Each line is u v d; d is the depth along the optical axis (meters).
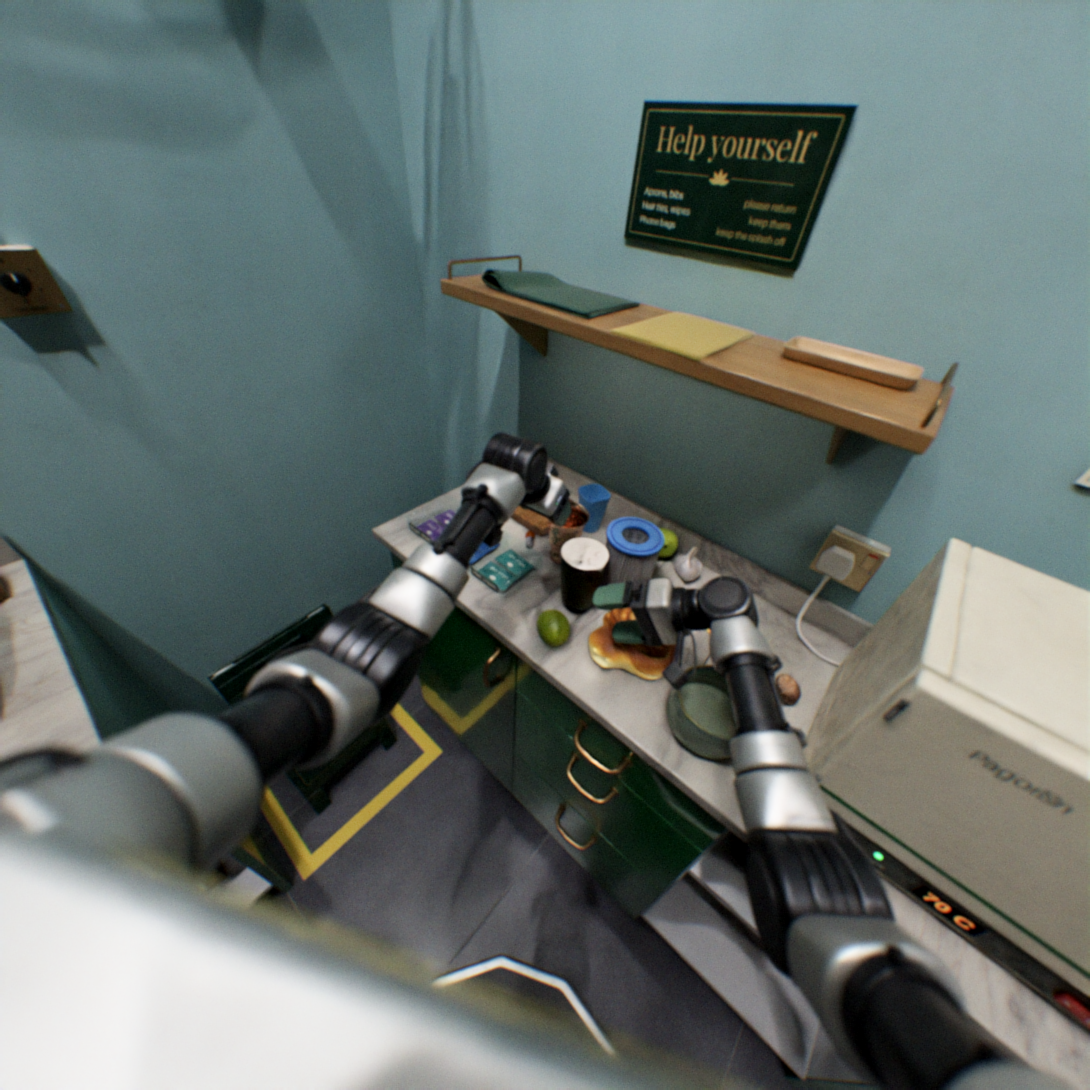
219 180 0.799
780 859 0.365
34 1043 0.075
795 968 0.318
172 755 0.225
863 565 0.728
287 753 0.299
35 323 0.716
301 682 0.326
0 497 0.778
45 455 0.796
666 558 0.975
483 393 1.211
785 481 0.784
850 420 0.493
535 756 1.016
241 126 0.788
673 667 0.567
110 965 0.083
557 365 0.999
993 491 0.606
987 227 0.503
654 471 0.959
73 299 0.735
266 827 1.256
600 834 0.976
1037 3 0.421
